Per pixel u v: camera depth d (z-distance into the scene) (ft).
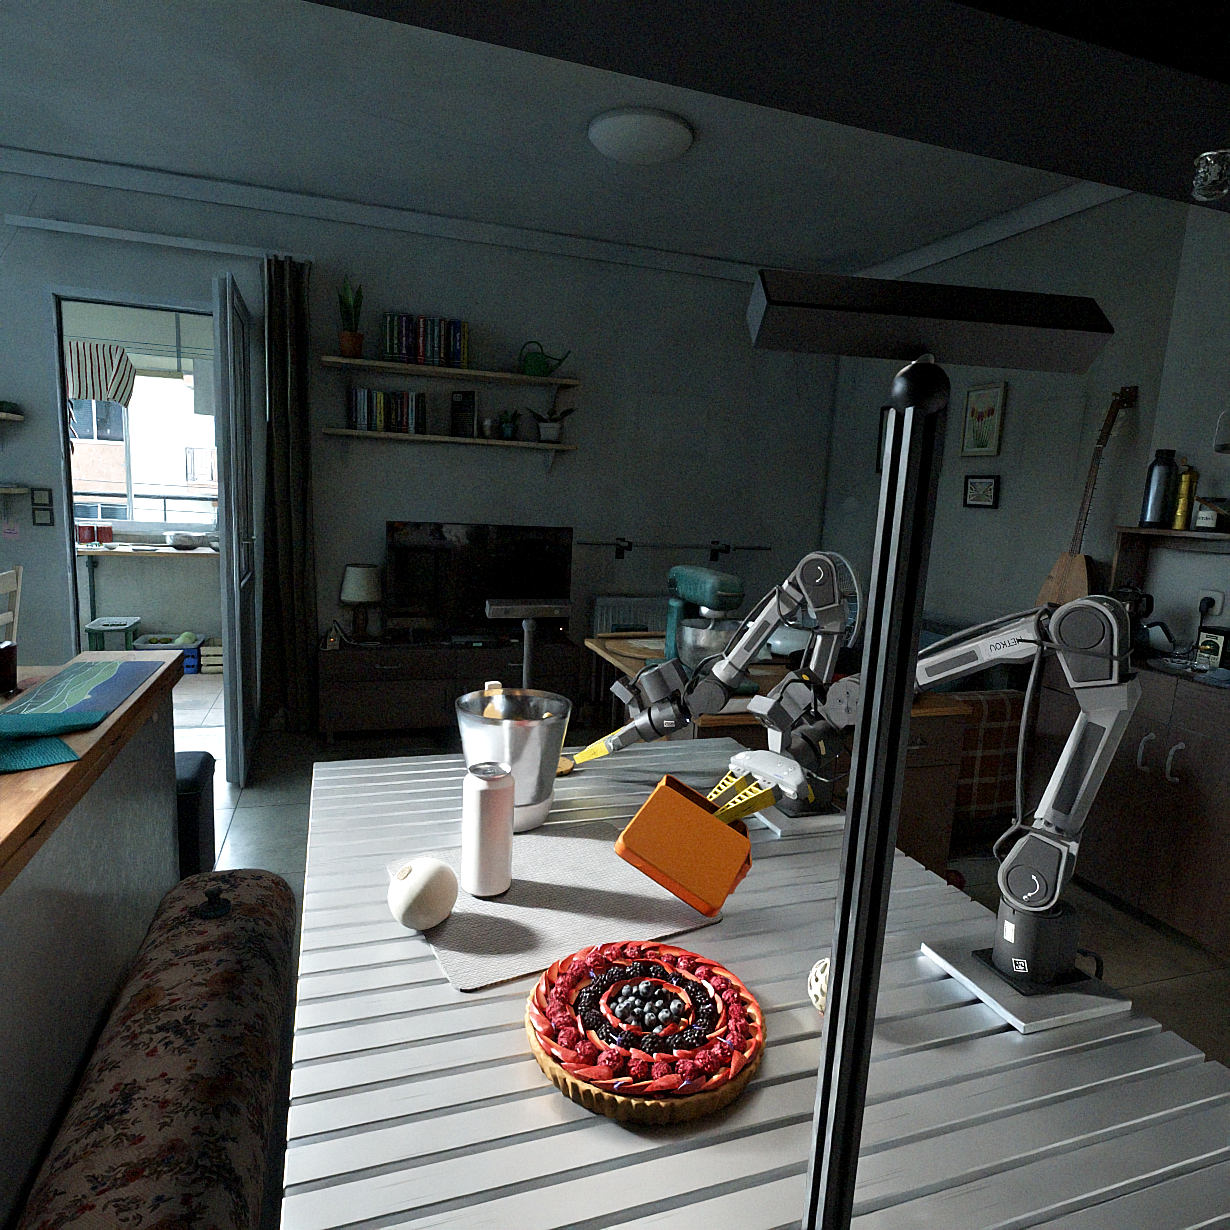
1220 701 7.495
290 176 11.412
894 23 4.056
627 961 2.792
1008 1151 2.195
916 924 3.357
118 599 17.216
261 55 8.121
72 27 7.785
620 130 9.005
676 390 14.707
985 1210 2.007
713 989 2.645
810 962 3.040
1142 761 8.234
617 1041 2.373
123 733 5.186
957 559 12.580
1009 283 11.581
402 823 4.069
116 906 5.337
